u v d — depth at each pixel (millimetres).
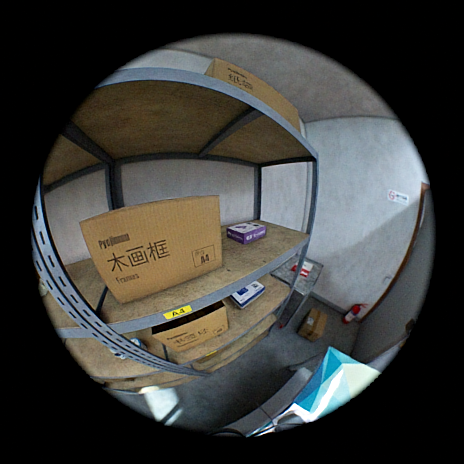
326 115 604
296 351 761
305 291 813
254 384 475
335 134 696
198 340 352
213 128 261
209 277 268
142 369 161
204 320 329
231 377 569
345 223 990
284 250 391
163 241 191
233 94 105
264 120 212
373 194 592
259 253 379
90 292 126
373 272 673
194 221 223
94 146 99
